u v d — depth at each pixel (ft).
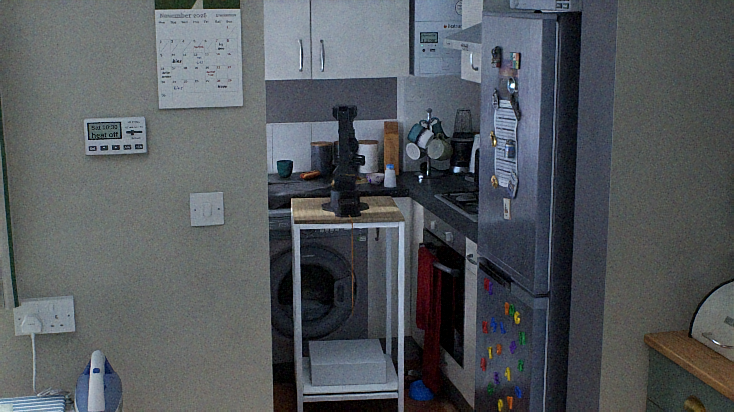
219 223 8.564
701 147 9.558
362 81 17.542
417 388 15.277
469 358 13.768
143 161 8.336
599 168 9.612
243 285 8.754
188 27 8.176
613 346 9.765
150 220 8.448
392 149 17.162
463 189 15.494
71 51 8.025
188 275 8.620
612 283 9.622
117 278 8.479
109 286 8.477
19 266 8.265
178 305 8.652
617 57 9.164
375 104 17.681
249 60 8.378
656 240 9.643
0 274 7.962
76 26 7.995
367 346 15.213
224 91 8.350
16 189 8.136
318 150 17.185
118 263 8.456
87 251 8.374
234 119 8.447
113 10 8.039
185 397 8.832
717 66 9.427
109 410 7.736
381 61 16.476
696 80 9.403
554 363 11.042
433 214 15.073
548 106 10.415
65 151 8.169
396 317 16.523
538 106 10.423
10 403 8.101
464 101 17.612
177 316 8.669
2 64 7.919
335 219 13.801
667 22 9.213
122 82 8.168
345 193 14.309
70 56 8.030
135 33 8.115
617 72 9.194
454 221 13.884
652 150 9.439
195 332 8.736
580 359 10.244
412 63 16.821
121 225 8.398
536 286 10.796
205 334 8.761
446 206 14.741
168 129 8.333
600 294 9.729
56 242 8.298
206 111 8.378
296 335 14.082
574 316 10.334
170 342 8.700
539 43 10.310
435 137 17.032
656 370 9.617
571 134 10.540
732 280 9.575
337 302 15.730
